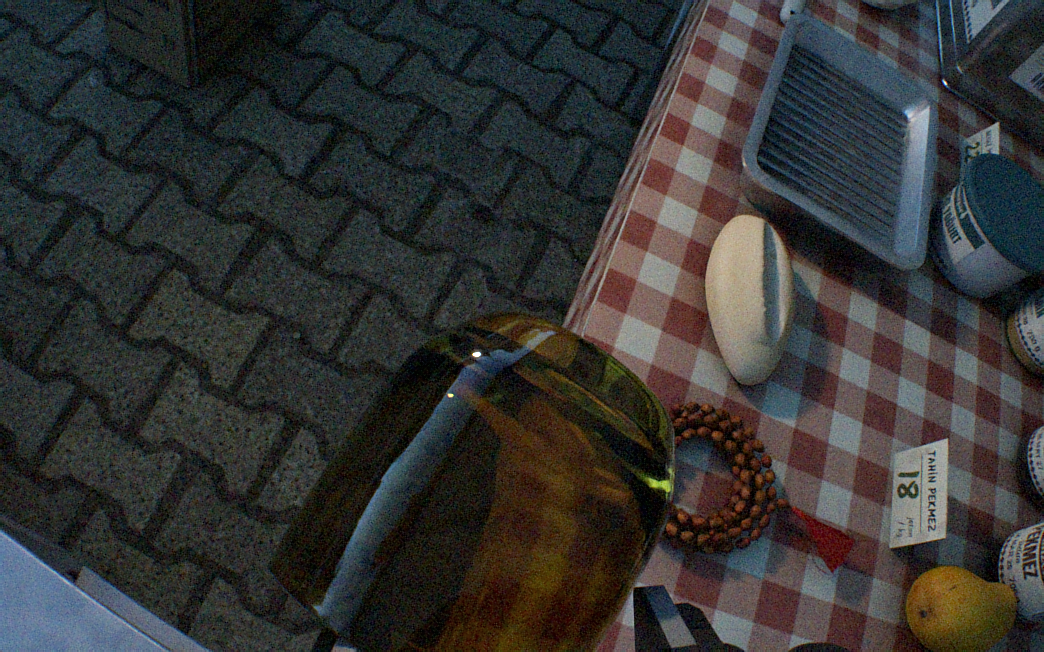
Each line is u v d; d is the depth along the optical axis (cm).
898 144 82.0
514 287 142.7
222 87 136.9
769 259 62.6
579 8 182.0
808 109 78.6
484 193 149.0
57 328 107.0
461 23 166.1
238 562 104.9
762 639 52.5
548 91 166.3
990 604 53.6
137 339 112.2
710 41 78.0
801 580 55.6
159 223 121.3
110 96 126.6
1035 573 56.2
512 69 165.3
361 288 131.3
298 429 117.4
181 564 101.3
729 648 13.5
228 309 120.7
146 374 110.5
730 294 59.9
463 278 139.5
